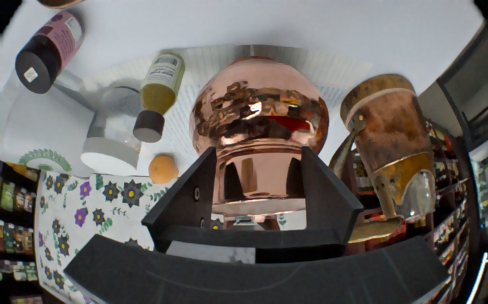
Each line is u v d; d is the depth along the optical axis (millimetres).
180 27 124
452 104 551
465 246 808
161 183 366
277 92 111
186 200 66
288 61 173
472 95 677
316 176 83
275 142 120
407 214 143
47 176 424
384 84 168
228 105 115
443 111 1146
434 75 138
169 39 135
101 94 180
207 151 106
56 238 349
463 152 1503
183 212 63
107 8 78
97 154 138
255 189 104
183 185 64
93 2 63
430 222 781
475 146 383
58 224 375
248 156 115
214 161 113
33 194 615
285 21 126
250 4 110
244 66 123
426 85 163
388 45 126
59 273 291
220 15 119
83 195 452
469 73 480
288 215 554
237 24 129
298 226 544
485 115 798
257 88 111
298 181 108
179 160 420
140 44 131
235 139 123
